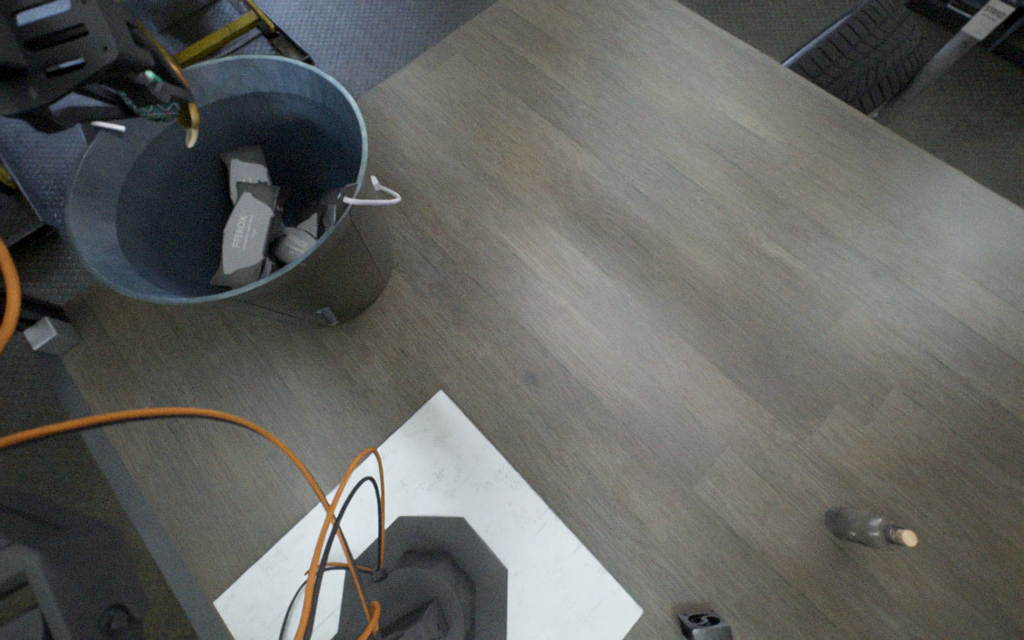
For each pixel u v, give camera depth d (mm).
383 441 562
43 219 1656
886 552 504
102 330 625
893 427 551
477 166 706
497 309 620
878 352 584
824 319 602
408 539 501
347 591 485
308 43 2015
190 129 373
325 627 482
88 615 129
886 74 1059
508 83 765
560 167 701
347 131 503
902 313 602
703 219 661
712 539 513
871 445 544
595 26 807
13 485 1378
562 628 475
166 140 496
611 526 521
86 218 424
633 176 691
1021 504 517
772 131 714
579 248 650
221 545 525
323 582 497
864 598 489
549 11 824
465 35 808
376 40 2009
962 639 473
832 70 1062
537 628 476
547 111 741
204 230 562
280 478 550
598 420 563
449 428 552
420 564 442
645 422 561
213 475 553
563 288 628
